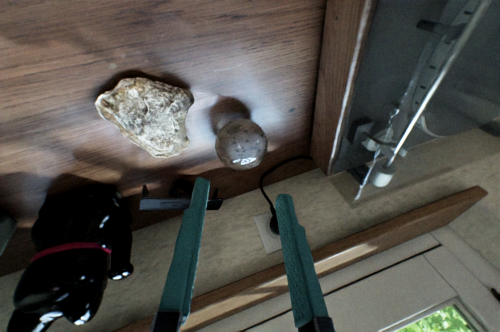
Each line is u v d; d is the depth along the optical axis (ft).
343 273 1.447
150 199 1.031
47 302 0.755
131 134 0.866
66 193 1.007
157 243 1.410
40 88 0.724
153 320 0.298
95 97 0.794
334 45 0.805
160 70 0.801
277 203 0.626
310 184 1.593
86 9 0.628
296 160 1.464
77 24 0.644
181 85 0.864
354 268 1.460
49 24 0.626
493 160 1.547
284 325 1.276
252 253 1.291
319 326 0.364
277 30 0.835
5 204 0.986
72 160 0.939
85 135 0.880
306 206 1.469
